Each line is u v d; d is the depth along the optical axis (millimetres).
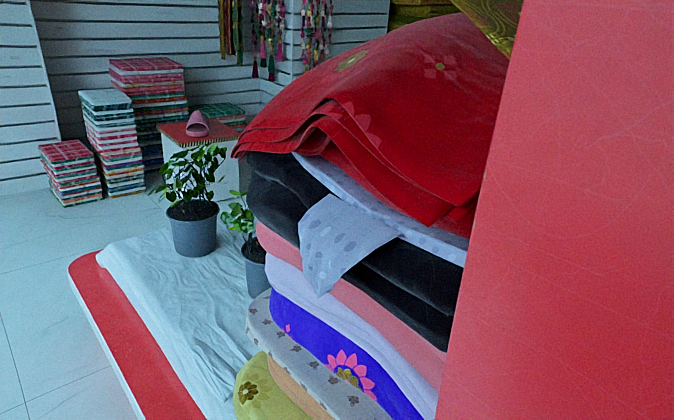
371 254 385
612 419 226
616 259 206
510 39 397
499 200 243
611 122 196
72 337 1357
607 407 226
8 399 1176
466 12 421
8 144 2056
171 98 2336
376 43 450
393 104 351
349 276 419
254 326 633
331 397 517
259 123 477
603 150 200
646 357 207
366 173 338
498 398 274
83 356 1296
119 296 1163
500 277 253
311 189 445
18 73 1979
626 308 208
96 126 1987
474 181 310
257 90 2917
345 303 487
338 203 423
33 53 1984
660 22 178
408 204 318
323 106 363
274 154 494
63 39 2212
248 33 2736
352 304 479
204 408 845
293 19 2504
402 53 380
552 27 205
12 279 1583
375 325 460
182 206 1191
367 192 425
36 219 1936
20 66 1984
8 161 2078
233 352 918
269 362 675
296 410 626
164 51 2486
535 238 233
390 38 440
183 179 1162
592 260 214
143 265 1162
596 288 216
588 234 213
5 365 1266
